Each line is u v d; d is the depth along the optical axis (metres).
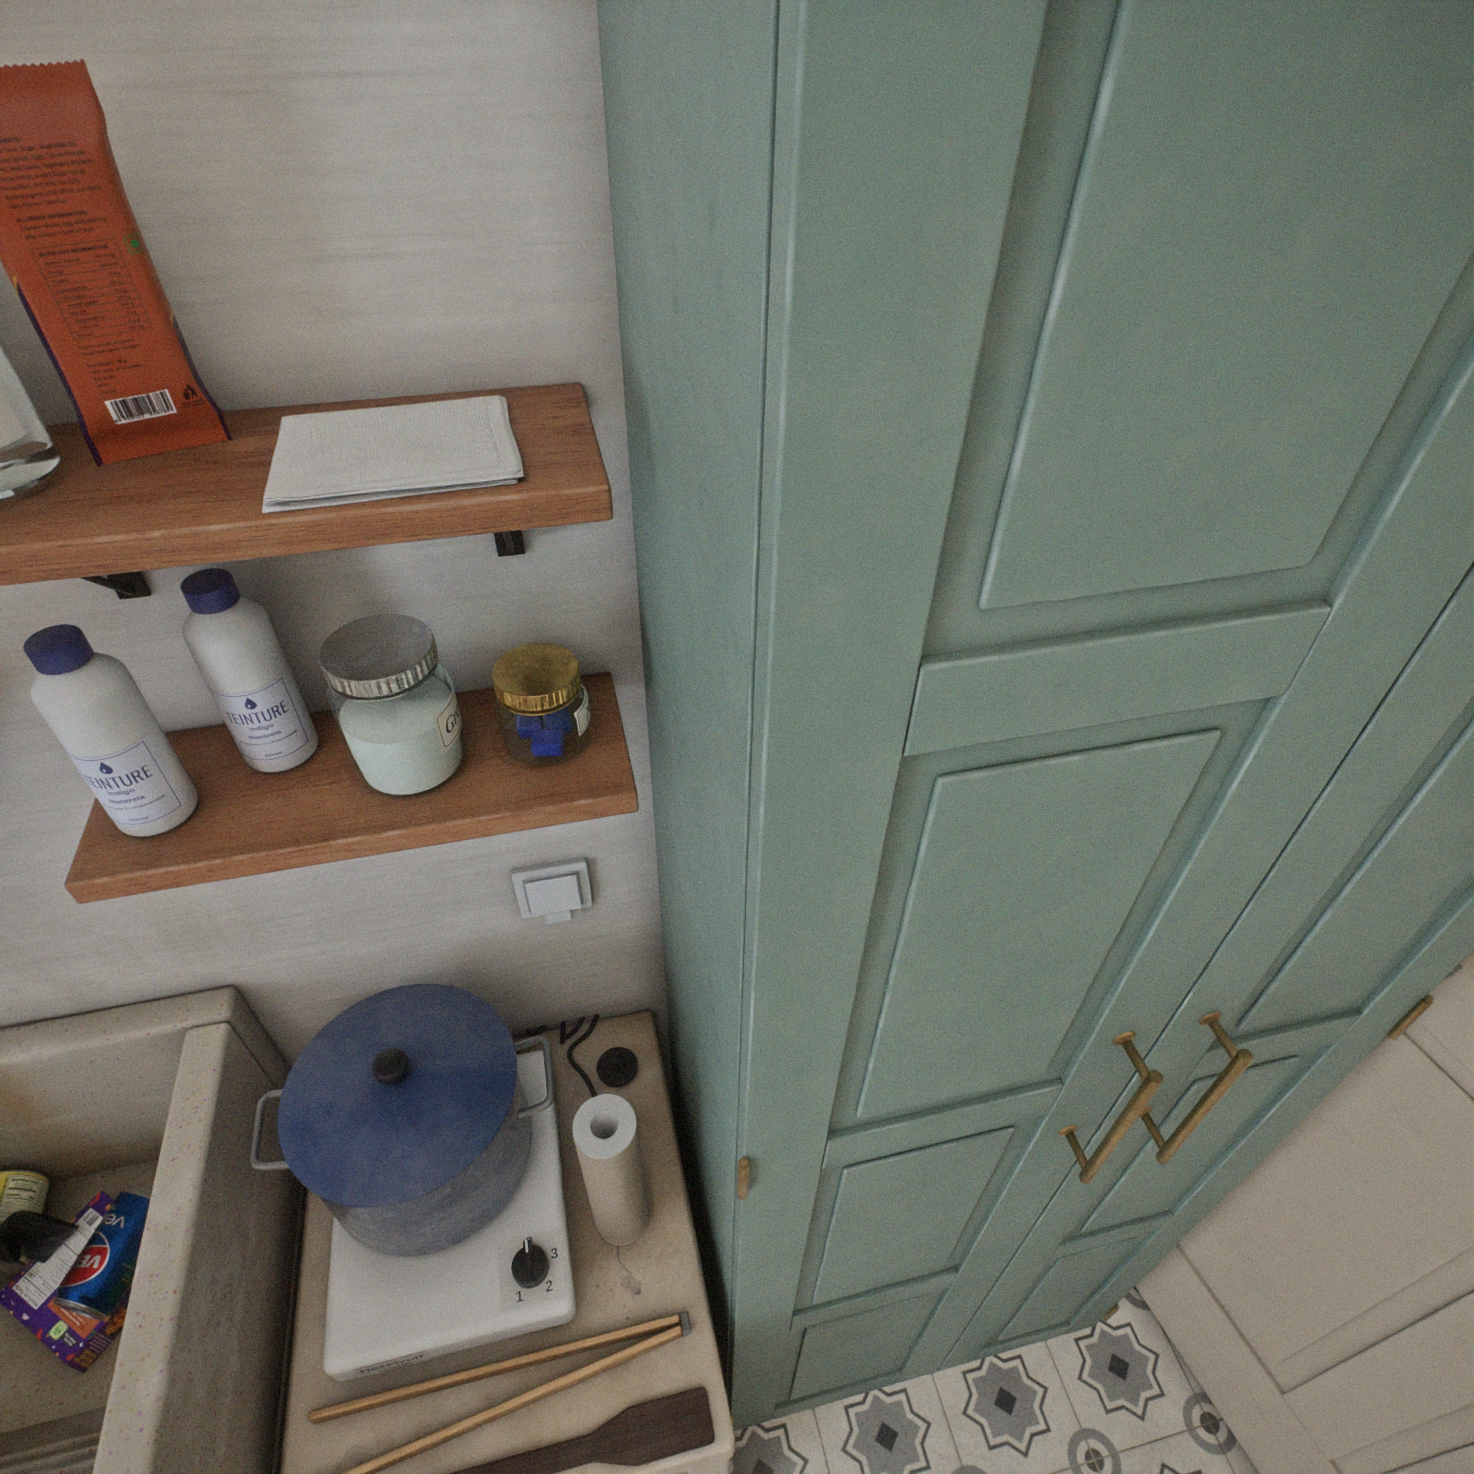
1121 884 0.535
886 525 0.321
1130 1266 1.225
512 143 0.557
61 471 0.554
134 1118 1.078
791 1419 1.435
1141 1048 0.708
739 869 0.486
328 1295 0.953
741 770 0.436
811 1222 0.825
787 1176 0.717
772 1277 0.886
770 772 0.394
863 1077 0.642
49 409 0.596
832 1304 1.017
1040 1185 0.887
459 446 0.574
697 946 0.755
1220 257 0.285
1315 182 0.276
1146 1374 1.484
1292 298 0.301
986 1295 1.158
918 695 0.384
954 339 0.281
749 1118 0.628
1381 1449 1.154
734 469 0.353
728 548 0.387
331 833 0.702
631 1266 1.029
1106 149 0.256
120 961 0.960
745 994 0.539
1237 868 0.549
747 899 0.481
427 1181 0.861
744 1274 0.859
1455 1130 0.936
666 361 0.470
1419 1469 1.099
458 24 0.514
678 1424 0.916
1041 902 0.527
